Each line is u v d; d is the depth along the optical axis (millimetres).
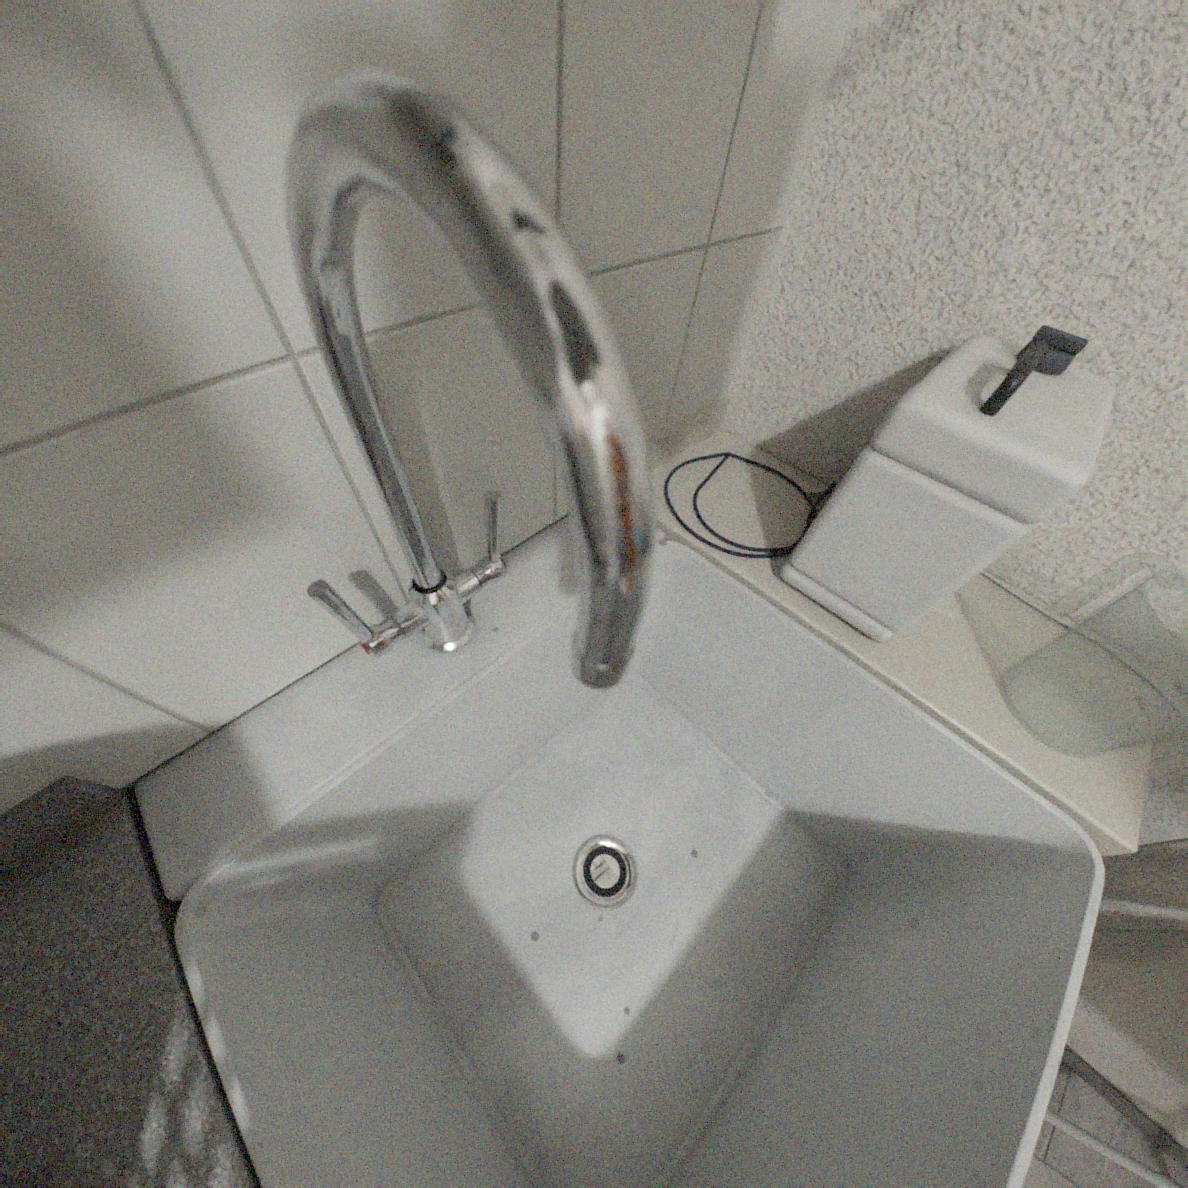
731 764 643
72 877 278
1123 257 300
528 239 76
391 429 236
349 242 145
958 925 363
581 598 129
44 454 179
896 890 463
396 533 291
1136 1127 739
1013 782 339
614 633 132
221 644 302
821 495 539
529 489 440
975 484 281
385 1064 338
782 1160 316
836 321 473
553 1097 421
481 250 79
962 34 297
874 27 328
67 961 250
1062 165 298
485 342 300
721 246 409
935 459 291
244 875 311
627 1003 471
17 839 266
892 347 448
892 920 433
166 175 155
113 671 258
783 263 480
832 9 315
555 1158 393
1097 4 245
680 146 306
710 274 424
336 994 350
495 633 416
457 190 76
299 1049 276
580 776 627
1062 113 284
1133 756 352
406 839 492
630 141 277
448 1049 436
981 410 276
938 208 364
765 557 486
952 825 405
